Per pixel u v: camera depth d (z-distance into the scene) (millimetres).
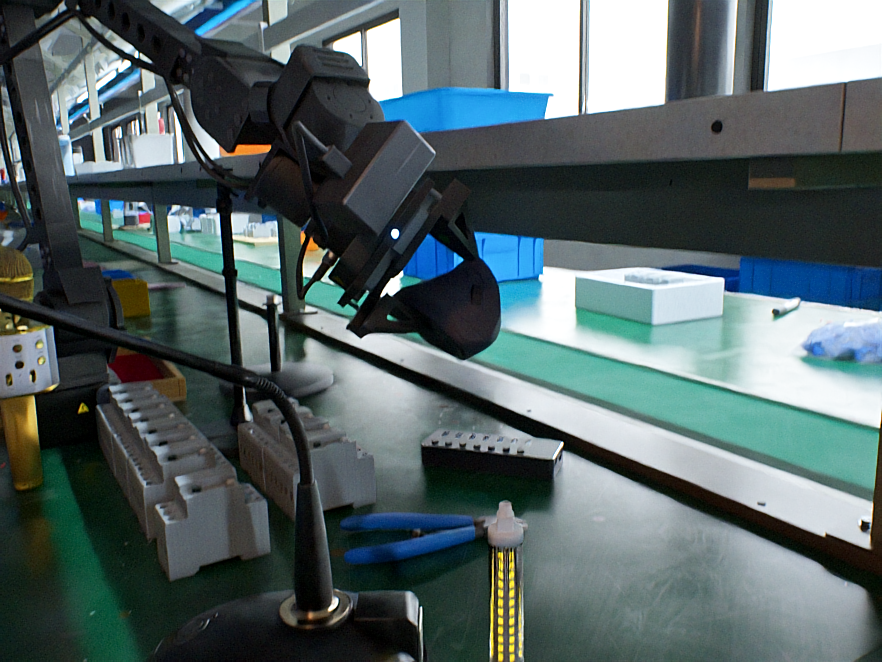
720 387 1061
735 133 434
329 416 986
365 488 713
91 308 876
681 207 712
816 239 602
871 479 746
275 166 553
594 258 5713
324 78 532
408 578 583
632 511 688
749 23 4418
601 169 796
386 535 654
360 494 711
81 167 3117
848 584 561
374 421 961
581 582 572
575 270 5912
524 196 911
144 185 2717
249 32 11569
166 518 590
